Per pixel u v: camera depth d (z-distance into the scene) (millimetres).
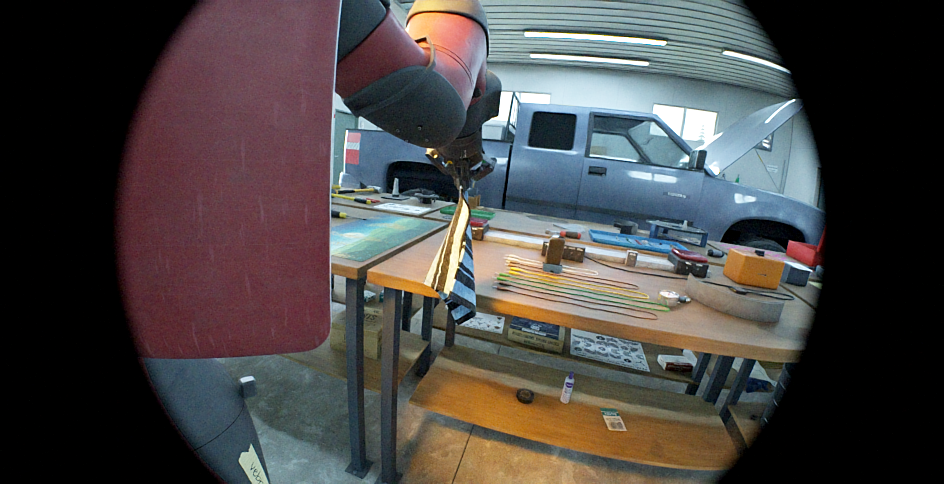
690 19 3862
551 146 7241
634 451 1022
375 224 1340
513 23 5066
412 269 865
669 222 1860
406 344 1575
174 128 85
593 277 945
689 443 1045
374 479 1047
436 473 1106
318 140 108
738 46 4181
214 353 109
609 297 809
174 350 101
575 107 3100
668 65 5826
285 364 1594
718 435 1070
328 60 103
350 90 223
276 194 104
